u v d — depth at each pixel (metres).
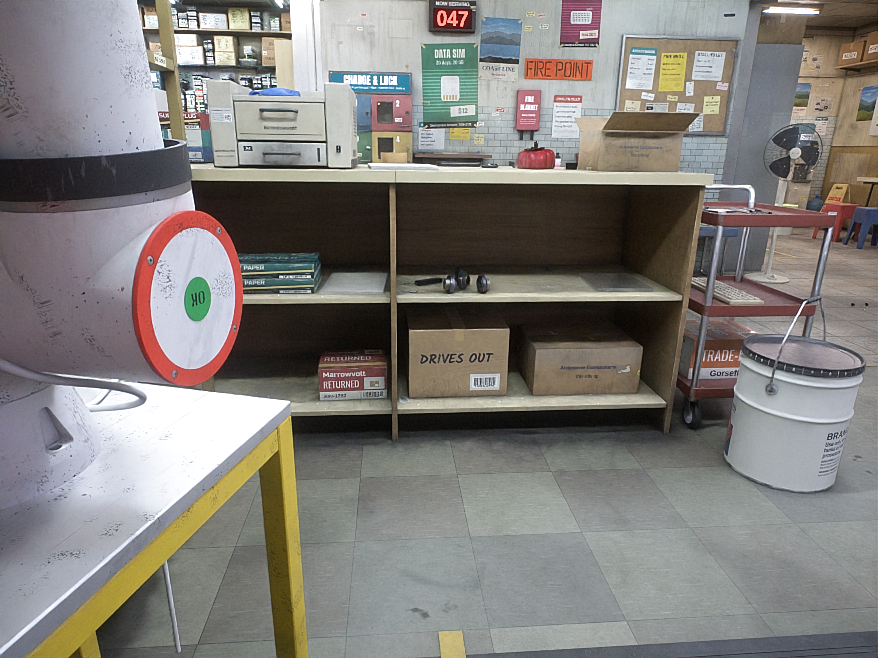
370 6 4.090
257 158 1.713
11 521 0.395
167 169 0.342
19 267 0.328
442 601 1.300
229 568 1.393
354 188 2.276
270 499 0.597
